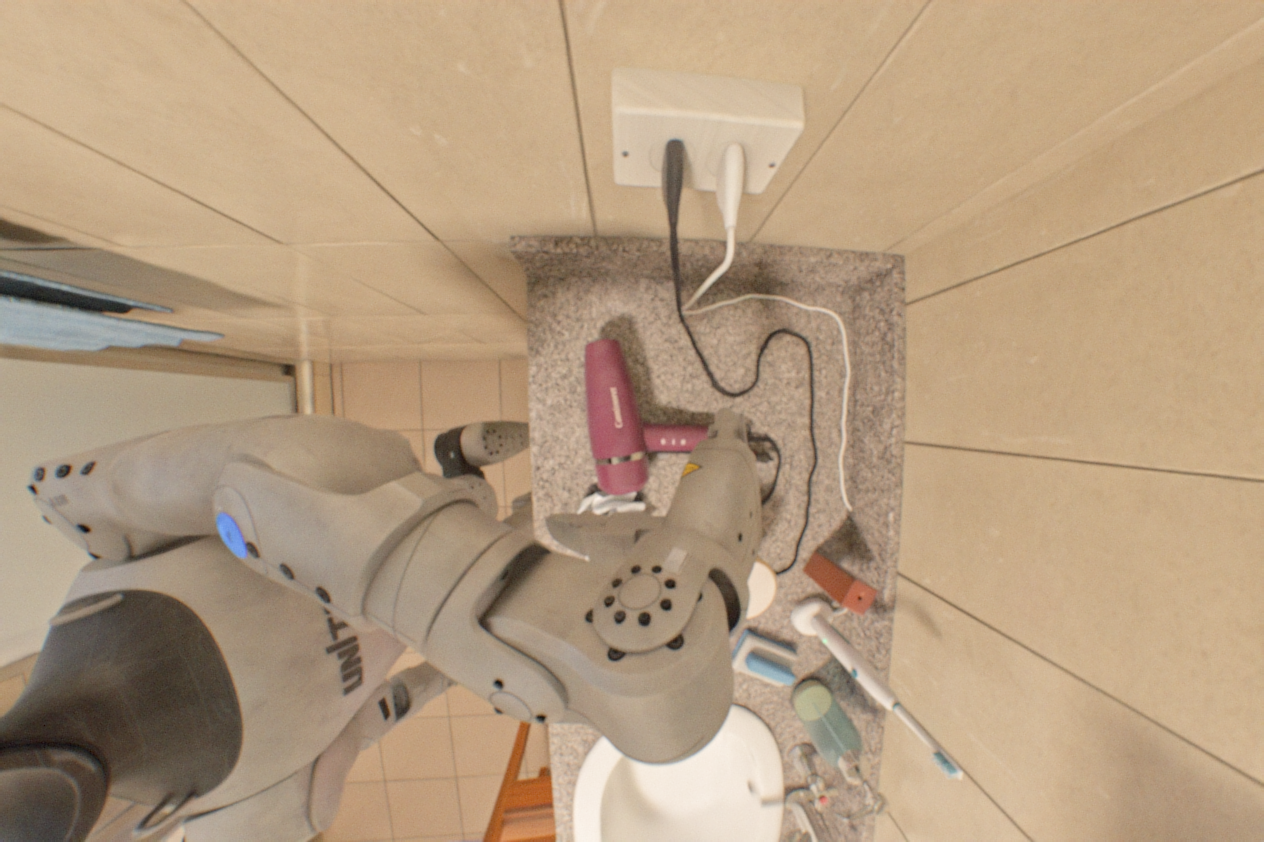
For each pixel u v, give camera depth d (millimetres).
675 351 480
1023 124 214
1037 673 277
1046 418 273
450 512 128
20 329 351
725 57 177
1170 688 200
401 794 1303
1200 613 189
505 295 567
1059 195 256
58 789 119
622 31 163
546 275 446
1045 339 272
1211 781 181
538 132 228
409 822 1313
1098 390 238
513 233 367
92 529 152
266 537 108
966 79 185
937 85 190
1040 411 278
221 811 183
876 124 221
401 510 114
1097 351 238
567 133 230
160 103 183
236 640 187
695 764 661
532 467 469
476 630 102
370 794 1290
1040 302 274
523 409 1275
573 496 476
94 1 133
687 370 483
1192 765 189
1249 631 171
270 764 195
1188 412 194
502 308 638
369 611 108
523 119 217
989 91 191
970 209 316
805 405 504
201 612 179
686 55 176
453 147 237
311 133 215
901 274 419
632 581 110
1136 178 212
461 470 571
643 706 82
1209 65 166
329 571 103
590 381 409
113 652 157
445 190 286
